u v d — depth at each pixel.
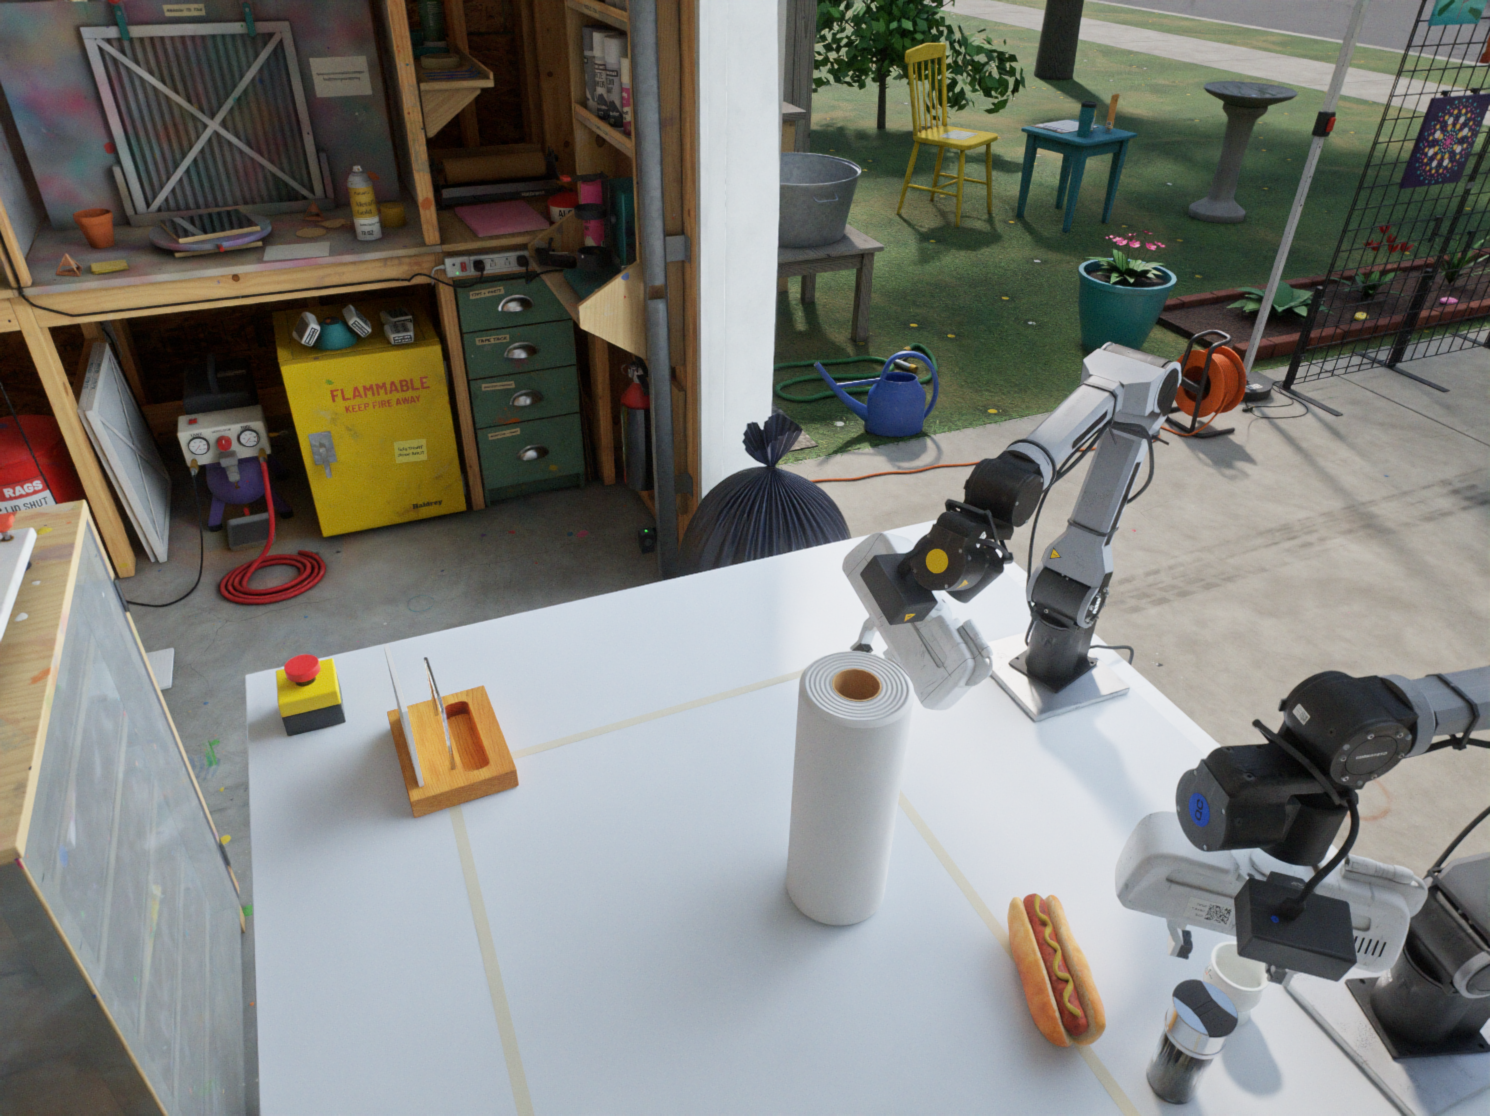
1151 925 1.042
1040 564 1.293
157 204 2.839
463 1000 0.961
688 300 2.507
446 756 1.183
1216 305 4.797
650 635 1.420
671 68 2.234
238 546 3.015
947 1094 0.895
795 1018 0.951
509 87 3.521
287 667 1.231
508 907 1.047
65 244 2.699
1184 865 0.759
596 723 1.273
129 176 2.778
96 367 2.910
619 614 1.459
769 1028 0.943
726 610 1.471
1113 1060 0.923
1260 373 4.224
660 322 2.520
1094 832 1.142
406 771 1.163
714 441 2.654
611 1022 0.945
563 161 3.548
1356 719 0.664
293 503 3.256
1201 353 3.684
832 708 0.893
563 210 2.873
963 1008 0.963
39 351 2.525
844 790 0.923
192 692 2.513
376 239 2.778
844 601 1.494
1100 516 1.234
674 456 2.816
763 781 1.197
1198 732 1.282
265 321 3.606
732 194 2.331
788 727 1.273
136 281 2.506
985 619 1.463
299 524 3.154
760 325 2.540
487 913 1.041
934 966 0.999
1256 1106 0.891
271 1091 0.887
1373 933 0.751
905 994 0.974
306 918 1.032
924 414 3.729
